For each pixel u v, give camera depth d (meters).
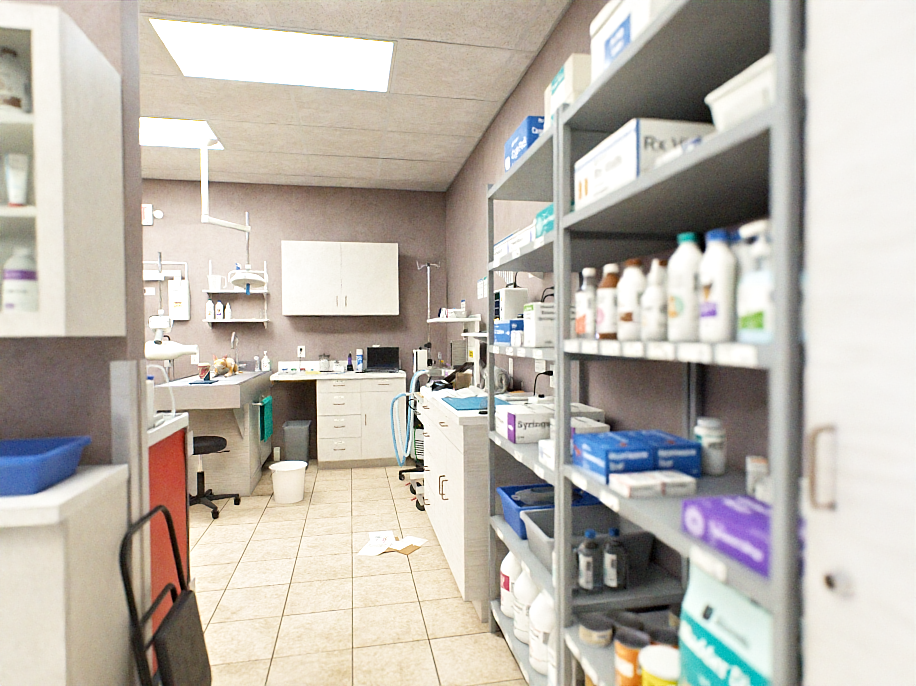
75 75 1.163
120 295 1.378
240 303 5.114
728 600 0.885
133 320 1.447
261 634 2.195
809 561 0.675
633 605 1.499
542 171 1.800
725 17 0.925
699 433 1.310
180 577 1.653
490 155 3.742
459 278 4.853
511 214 3.271
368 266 5.038
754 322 0.765
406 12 2.418
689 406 1.521
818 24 0.653
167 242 4.979
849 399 0.618
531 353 1.652
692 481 1.151
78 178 1.171
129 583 1.317
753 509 0.884
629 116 1.347
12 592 1.077
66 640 1.104
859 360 0.606
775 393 0.701
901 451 0.560
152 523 1.672
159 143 4.054
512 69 2.953
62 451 1.193
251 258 5.126
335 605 2.425
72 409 1.388
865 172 0.596
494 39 2.651
